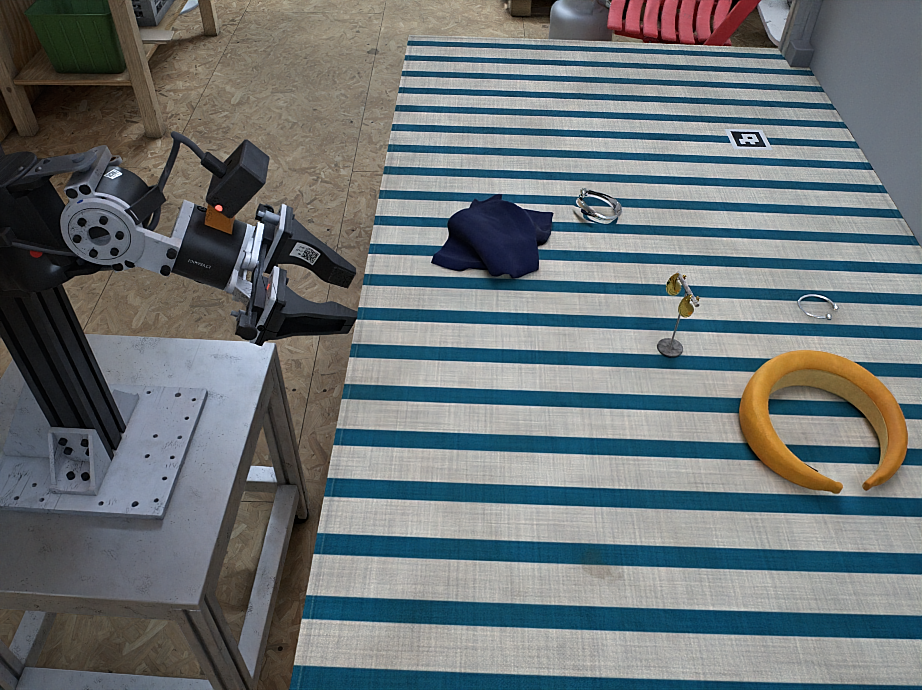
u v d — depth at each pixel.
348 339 1.918
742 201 1.129
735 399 0.860
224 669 1.066
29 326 0.881
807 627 0.675
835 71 1.335
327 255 0.664
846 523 0.750
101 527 0.999
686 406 0.852
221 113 2.682
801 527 0.747
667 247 1.049
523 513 0.753
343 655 0.652
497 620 0.676
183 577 0.953
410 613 0.679
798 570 0.714
